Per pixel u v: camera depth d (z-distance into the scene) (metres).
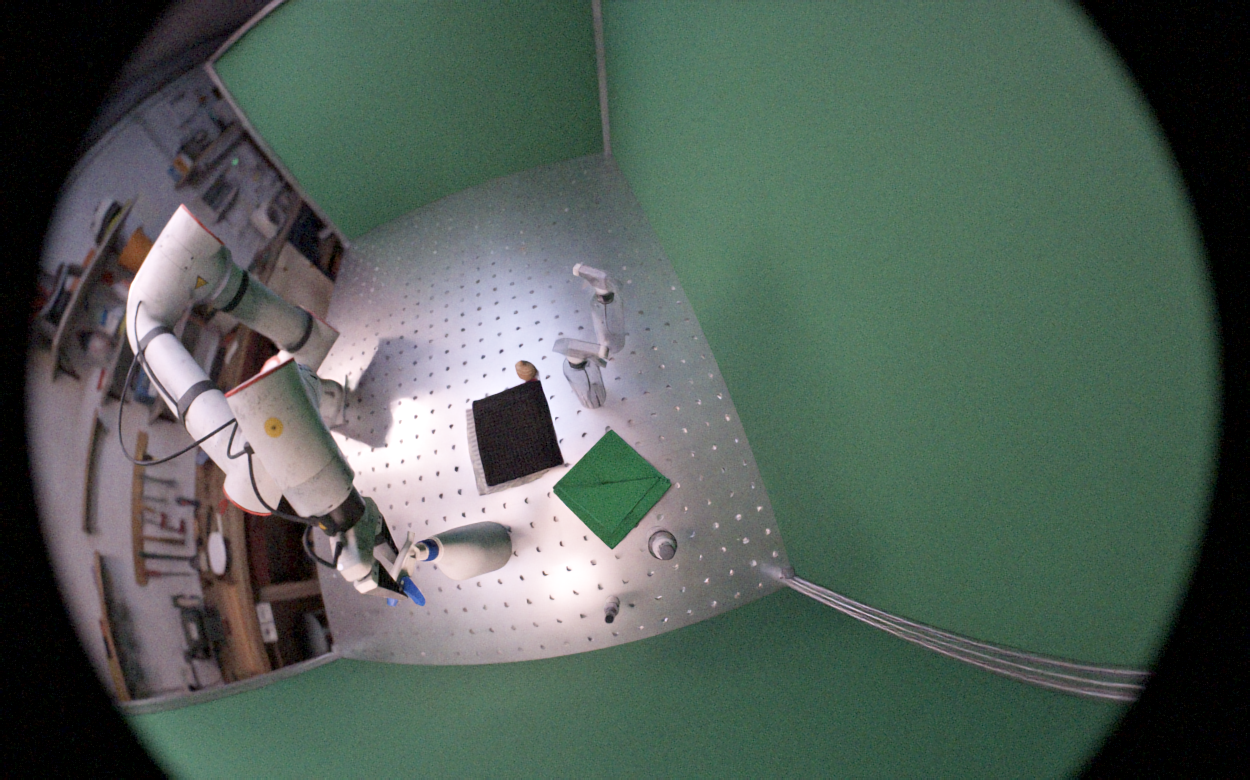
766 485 0.578
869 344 0.254
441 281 0.803
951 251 0.140
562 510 0.587
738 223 0.417
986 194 0.096
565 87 0.729
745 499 0.582
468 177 0.927
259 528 0.694
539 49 0.587
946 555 0.180
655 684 0.329
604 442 0.621
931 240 0.154
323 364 0.729
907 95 0.110
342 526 0.225
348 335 0.759
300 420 0.191
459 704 0.313
